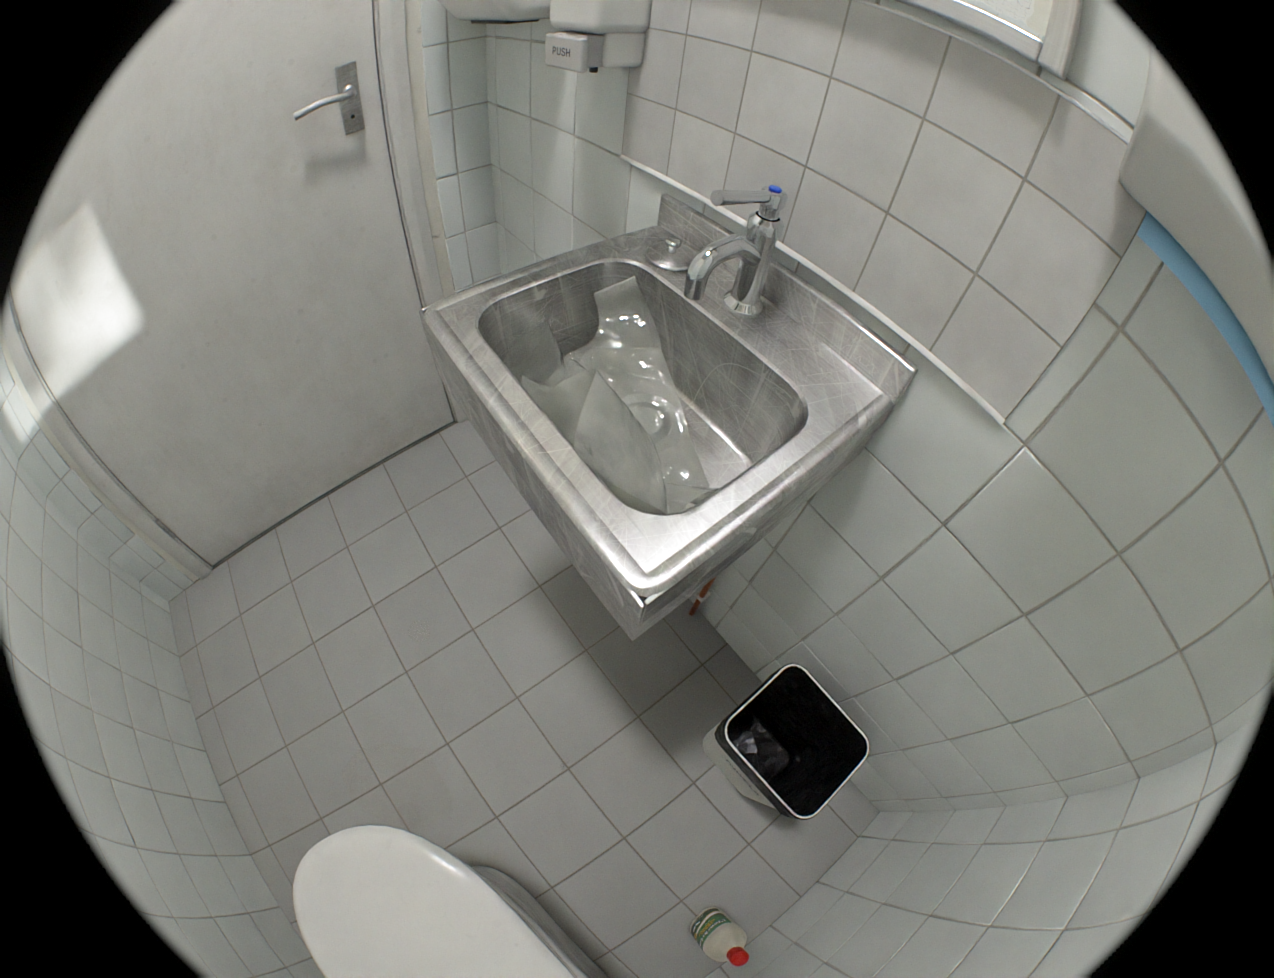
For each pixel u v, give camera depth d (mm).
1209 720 196
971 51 216
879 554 603
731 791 959
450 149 835
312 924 370
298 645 1015
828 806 943
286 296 813
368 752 907
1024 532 402
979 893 411
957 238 330
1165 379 220
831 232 433
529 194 866
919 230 356
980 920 353
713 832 901
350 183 747
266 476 1063
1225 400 166
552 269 537
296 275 799
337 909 399
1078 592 362
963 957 306
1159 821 196
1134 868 175
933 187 322
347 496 1276
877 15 252
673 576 339
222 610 1015
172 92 319
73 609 483
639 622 356
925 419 455
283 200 667
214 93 399
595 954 711
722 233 541
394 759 910
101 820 226
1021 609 436
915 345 419
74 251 326
